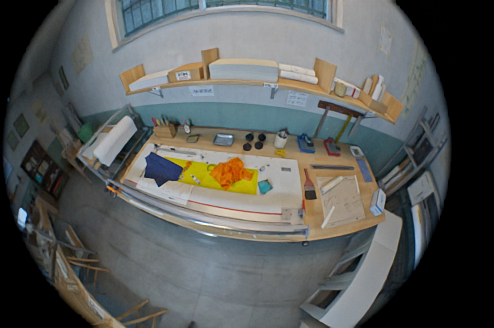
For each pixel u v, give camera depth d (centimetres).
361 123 70.8
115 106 113.9
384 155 80.5
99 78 82.9
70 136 159.1
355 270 27.4
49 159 99.9
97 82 86.9
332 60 49.0
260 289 70.6
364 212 44.9
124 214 129.0
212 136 104.2
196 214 45.1
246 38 55.7
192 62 72.5
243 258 99.3
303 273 74.3
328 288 37.1
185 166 78.4
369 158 93.5
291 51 55.1
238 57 66.1
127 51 63.9
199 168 80.6
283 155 84.4
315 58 52.5
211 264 95.5
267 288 70.3
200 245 111.0
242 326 33.9
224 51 64.4
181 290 69.7
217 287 75.7
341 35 33.5
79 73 72.5
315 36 42.3
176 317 39.1
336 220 48.7
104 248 84.0
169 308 47.8
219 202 64.6
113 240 97.7
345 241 84.1
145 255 94.6
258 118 98.1
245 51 62.3
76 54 49.0
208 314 48.3
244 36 55.0
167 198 66.3
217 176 71.8
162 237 114.5
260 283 76.1
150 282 69.8
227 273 87.8
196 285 76.4
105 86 91.7
